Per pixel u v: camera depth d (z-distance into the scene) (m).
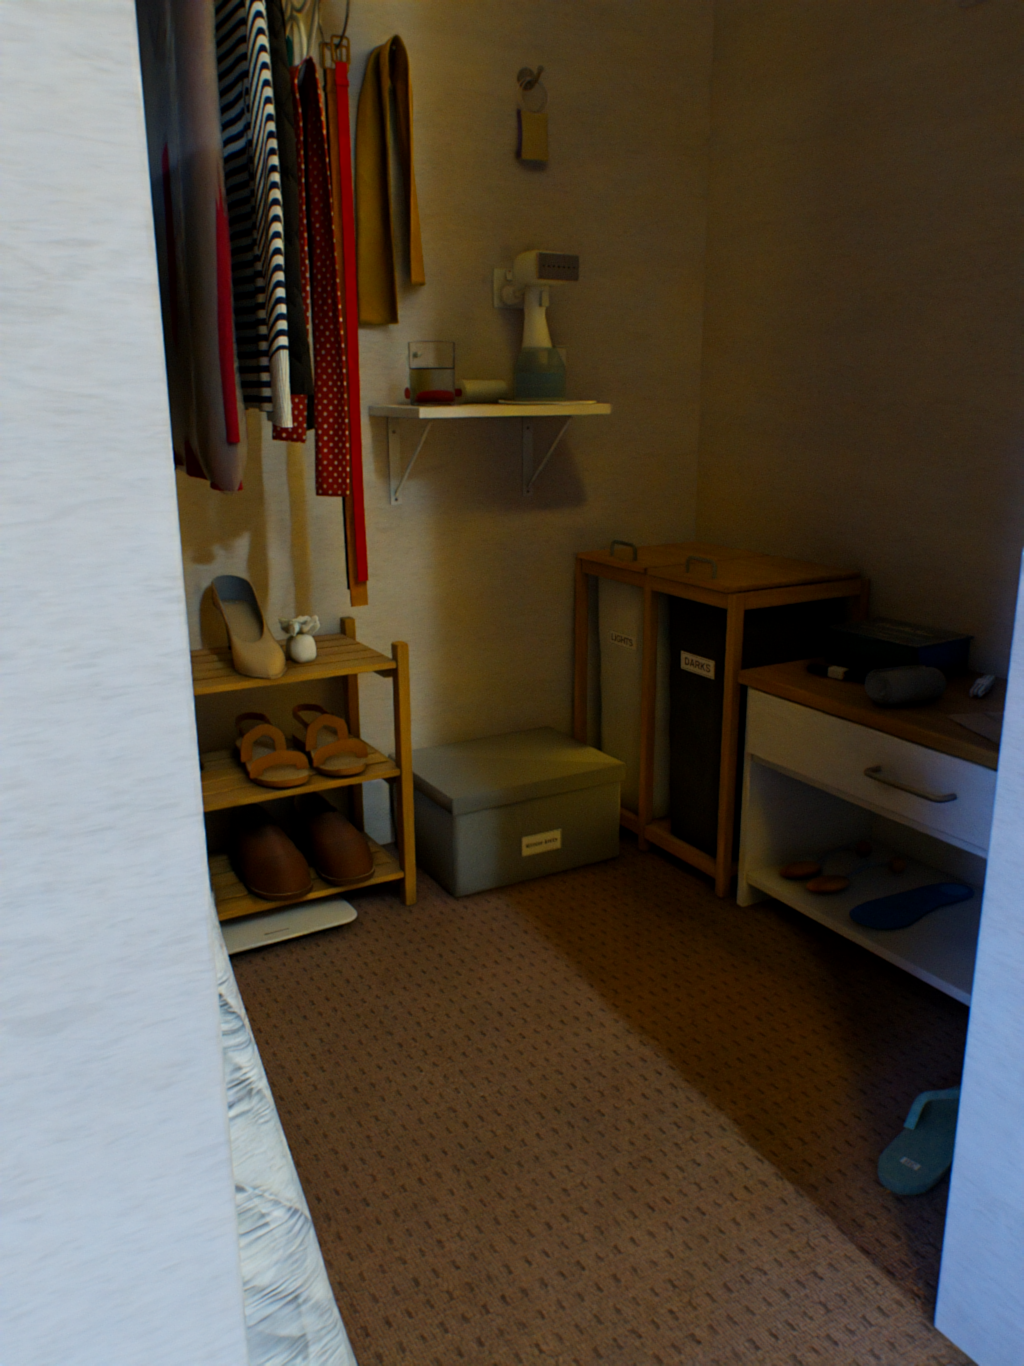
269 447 2.047
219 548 2.044
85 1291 0.545
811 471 2.233
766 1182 1.354
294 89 1.557
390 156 2.036
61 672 0.474
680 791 2.226
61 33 0.421
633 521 2.486
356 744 2.020
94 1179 0.534
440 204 2.103
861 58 1.992
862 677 1.859
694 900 2.091
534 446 2.319
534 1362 1.108
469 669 2.363
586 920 2.016
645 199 2.317
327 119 1.705
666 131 2.305
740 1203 1.320
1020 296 1.784
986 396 1.863
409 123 1.975
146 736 0.498
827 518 2.212
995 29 1.760
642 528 2.503
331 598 2.174
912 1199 1.325
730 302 2.372
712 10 2.295
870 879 2.017
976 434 1.889
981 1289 1.086
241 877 2.038
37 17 0.417
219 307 1.409
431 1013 1.722
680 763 2.212
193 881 0.524
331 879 1.995
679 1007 1.734
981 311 1.849
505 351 2.238
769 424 2.319
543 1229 1.282
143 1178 0.546
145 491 0.474
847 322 2.101
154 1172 0.549
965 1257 1.098
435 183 2.089
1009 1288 1.055
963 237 1.860
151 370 0.464
